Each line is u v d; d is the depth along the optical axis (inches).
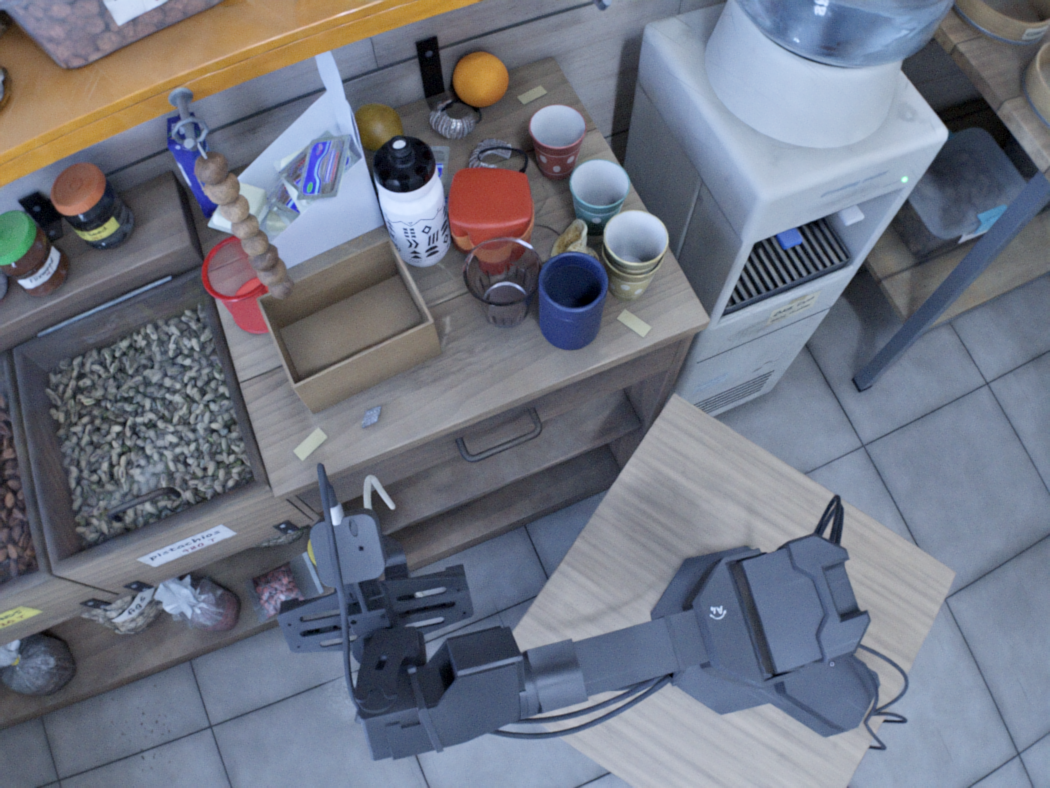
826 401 72.32
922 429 71.17
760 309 49.91
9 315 36.80
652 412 50.98
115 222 36.49
